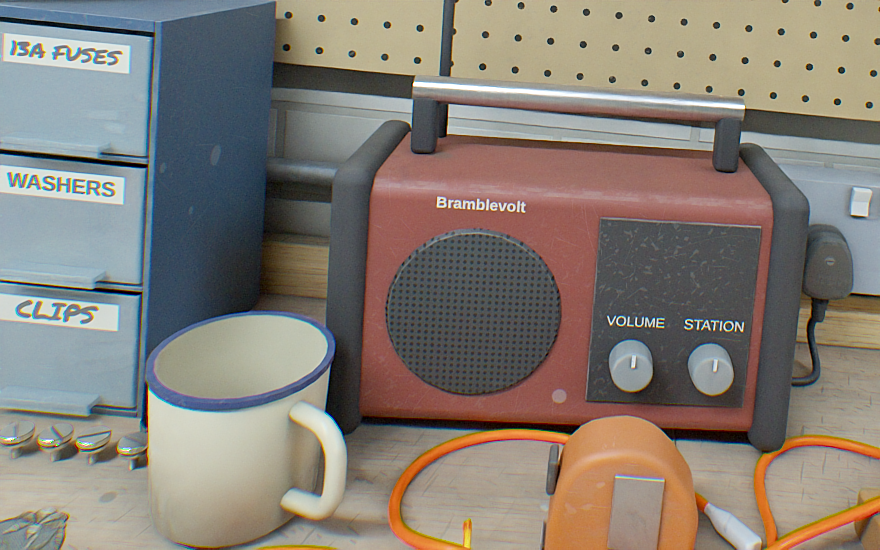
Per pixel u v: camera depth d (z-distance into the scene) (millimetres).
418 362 463
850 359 622
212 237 530
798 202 466
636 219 464
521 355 467
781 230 467
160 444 372
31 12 444
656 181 491
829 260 581
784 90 616
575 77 613
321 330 434
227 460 369
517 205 460
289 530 394
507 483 444
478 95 504
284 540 388
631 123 642
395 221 457
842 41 612
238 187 561
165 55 451
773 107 617
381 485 432
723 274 470
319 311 612
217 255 540
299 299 627
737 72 614
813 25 611
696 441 499
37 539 373
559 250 465
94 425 456
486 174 478
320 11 606
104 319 461
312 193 645
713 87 615
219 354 437
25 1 464
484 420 477
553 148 547
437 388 469
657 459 379
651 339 472
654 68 613
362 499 420
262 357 447
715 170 526
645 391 475
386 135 525
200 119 498
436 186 460
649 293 469
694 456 484
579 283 468
